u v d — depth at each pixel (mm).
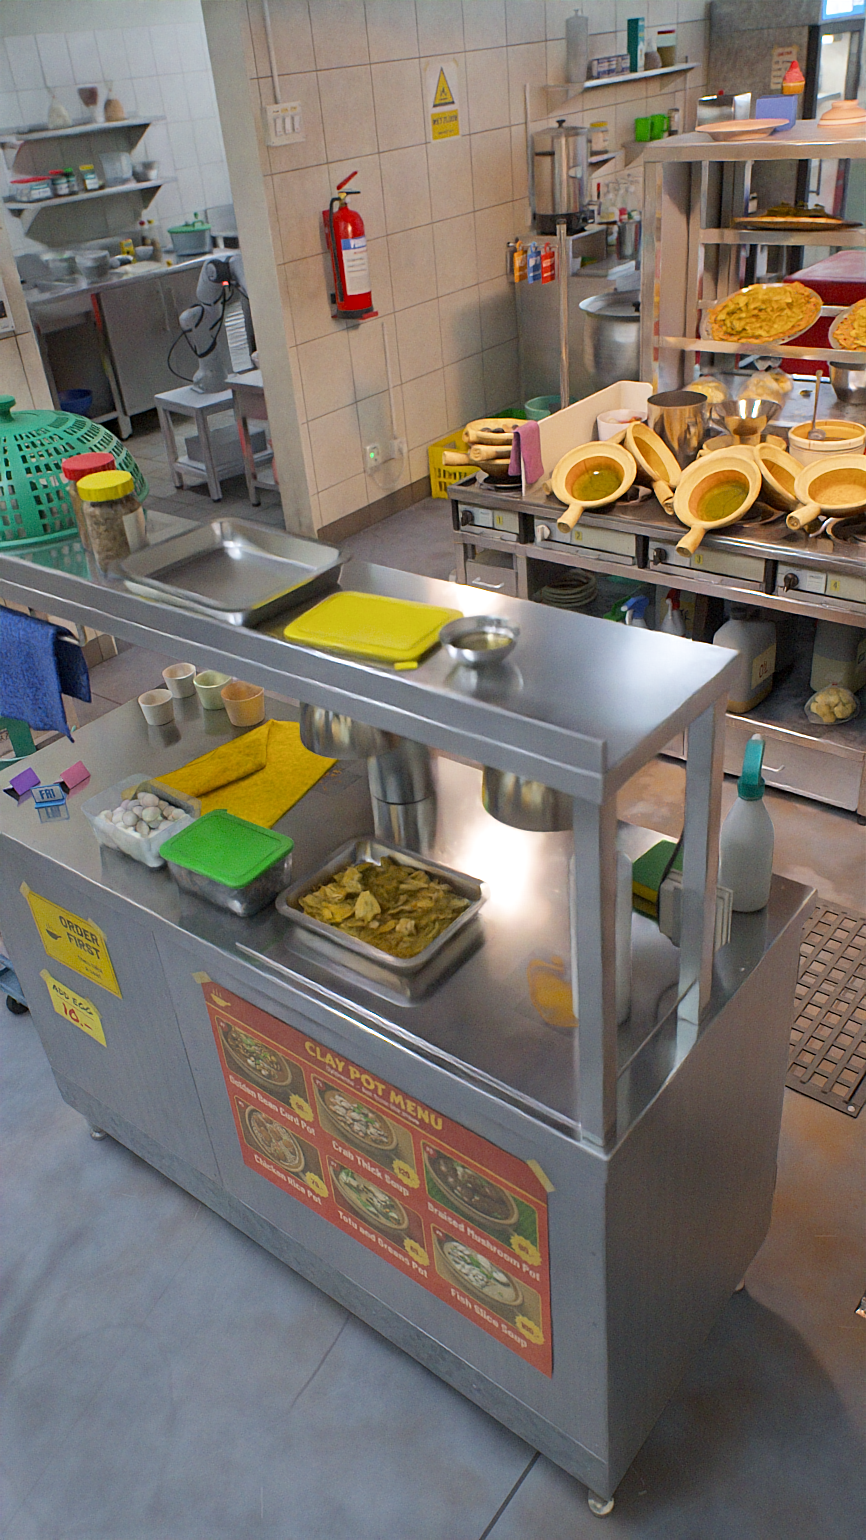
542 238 5366
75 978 1987
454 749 1082
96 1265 2156
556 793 1196
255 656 1211
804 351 3306
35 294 6601
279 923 1603
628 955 1344
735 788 3280
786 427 3408
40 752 2072
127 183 6886
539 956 1503
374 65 4546
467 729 1058
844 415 3450
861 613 2811
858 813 3076
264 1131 1785
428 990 1467
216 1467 1834
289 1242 1941
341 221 4458
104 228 7018
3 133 6381
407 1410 1883
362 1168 1632
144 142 7071
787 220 3314
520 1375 1627
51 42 6465
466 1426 1854
